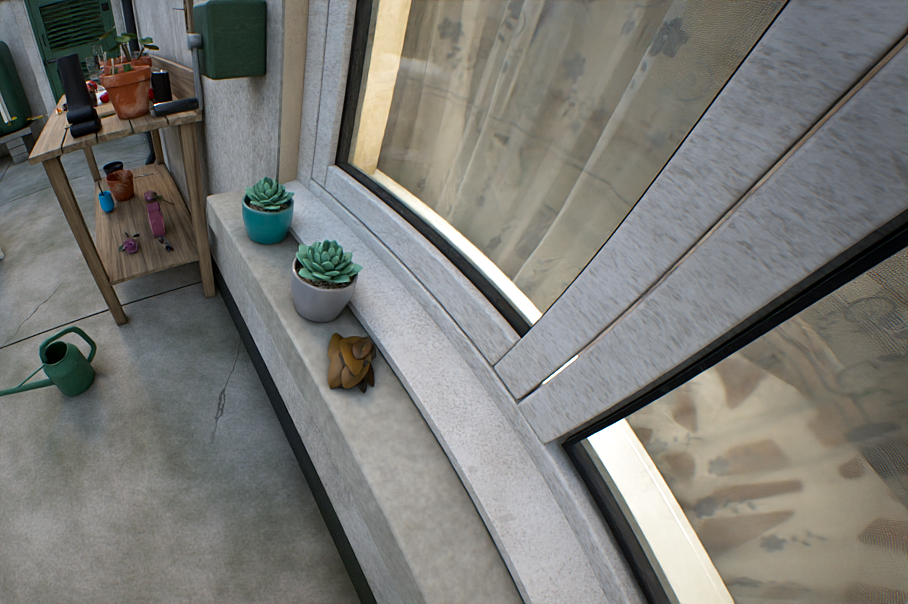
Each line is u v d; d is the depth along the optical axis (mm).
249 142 613
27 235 2001
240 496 1031
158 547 937
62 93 2489
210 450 1124
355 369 342
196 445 1136
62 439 1149
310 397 396
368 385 357
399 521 272
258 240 498
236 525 977
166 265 1296
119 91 755
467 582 231
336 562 896
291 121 473
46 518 977
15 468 1077
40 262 1793
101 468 1087
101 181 1833
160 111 460
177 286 1592
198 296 1546
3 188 2614
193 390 1261
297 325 409
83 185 2387
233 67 407
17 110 2542
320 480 900
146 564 905
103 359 1357
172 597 848
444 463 300
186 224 1462
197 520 988
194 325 1445
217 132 786
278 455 1107
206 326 1439
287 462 1092
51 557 901
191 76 731
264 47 391
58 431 1168
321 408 370
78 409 1222
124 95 769
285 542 941
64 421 1192
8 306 1586
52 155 754
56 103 2544
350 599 826
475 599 221
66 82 663
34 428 1174
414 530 266
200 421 1188
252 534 959
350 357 356
